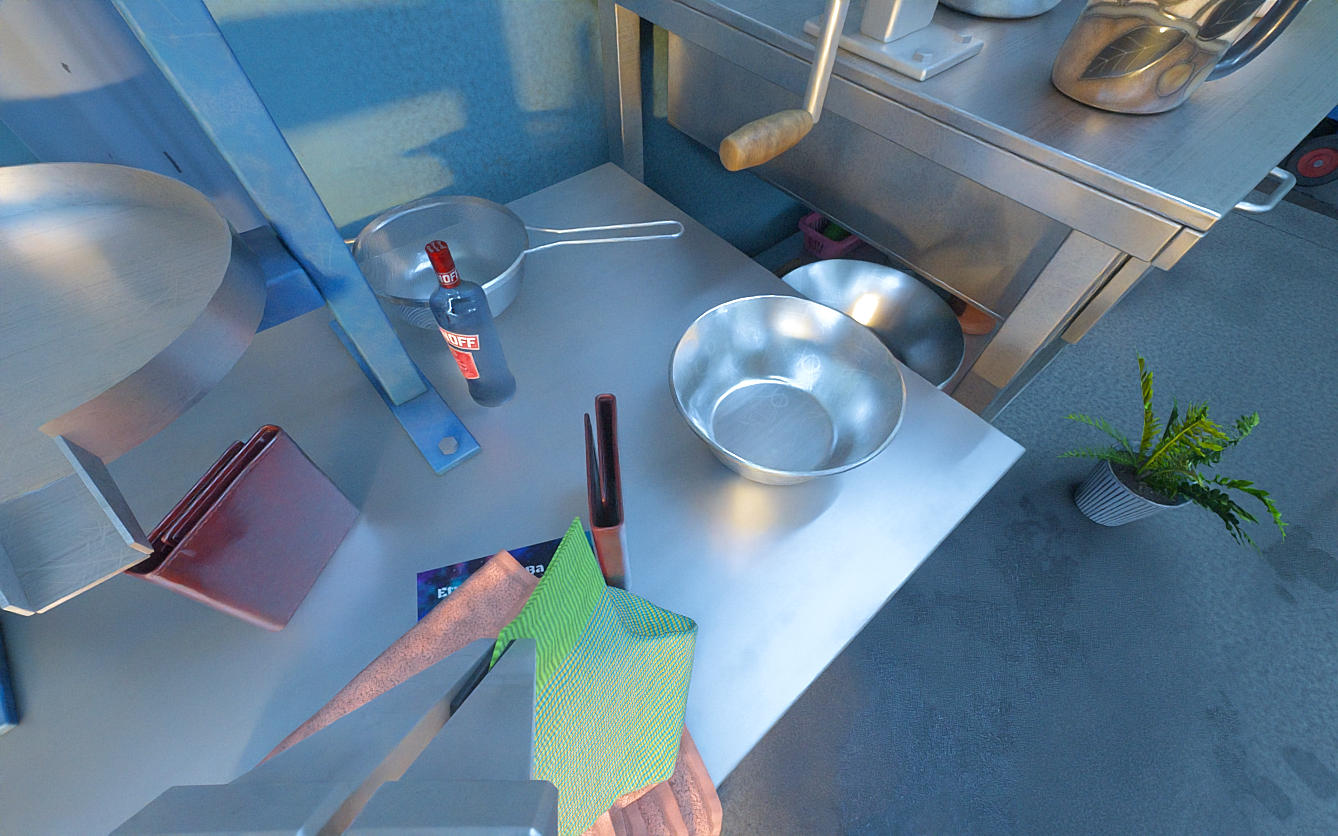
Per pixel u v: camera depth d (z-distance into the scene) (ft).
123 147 1.391
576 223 2.070
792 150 2.051
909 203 1.809
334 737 0.334
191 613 1.201
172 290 1.013
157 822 0.254
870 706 2.970
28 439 0.820
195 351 0.863
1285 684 3.127
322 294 1.172
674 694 1.000
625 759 0.884
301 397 1.550
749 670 1.167
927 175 1.714
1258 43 1.281
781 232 4.502
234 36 1.667
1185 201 1.089
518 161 2.516
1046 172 1.228
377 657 1.100
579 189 2.203
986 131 1.274
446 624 1.146
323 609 1.212
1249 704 3.059
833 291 3.600
